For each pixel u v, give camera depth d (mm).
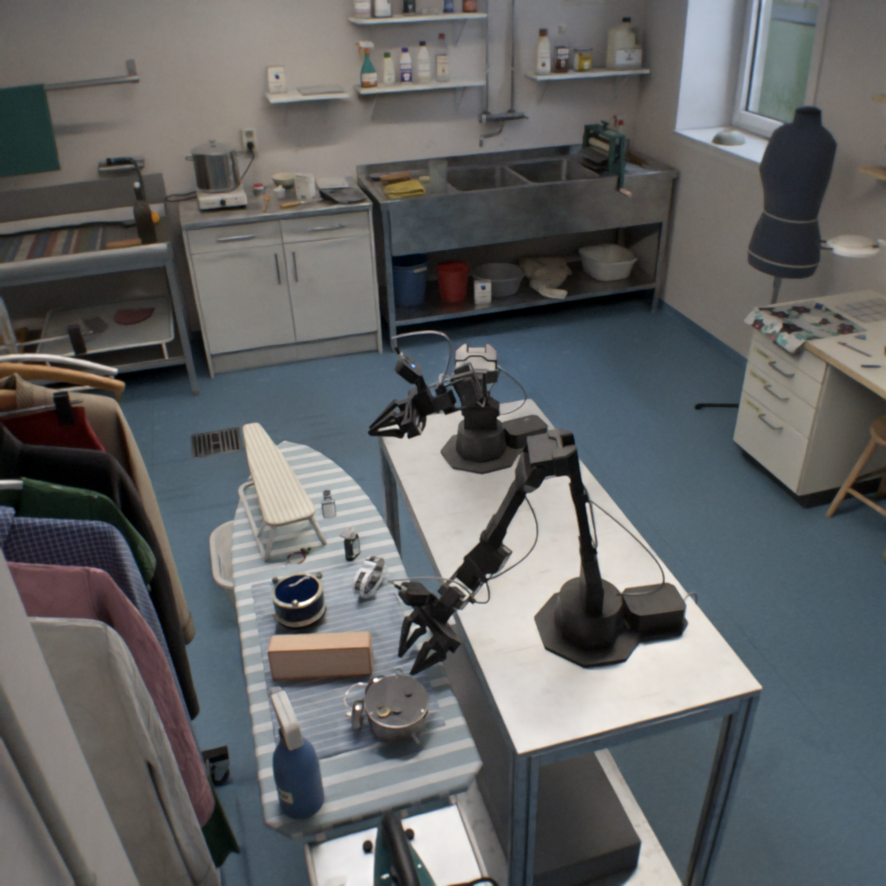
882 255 3560
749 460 3866
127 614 1133
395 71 4743
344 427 4214
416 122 4919
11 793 570
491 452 2175
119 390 1579
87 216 4603
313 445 4071
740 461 3865
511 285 5102
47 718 701
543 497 2056
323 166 4883
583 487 1520
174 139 4570
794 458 3442
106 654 1012
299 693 1578
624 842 1999
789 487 3507
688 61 4699
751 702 1546
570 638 1623
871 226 3590
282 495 1929
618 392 4466
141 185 4372
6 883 521
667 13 4768
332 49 4585
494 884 1173
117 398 1588
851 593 3089
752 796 2375
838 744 2516
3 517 1118
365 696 1488
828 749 2502
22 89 3945
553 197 4751
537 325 5252
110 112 4404
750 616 3000
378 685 1510
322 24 4507
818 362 3200
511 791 1514
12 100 3952
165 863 1235
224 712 2680
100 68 4283
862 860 2184
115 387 1574
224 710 2687
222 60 4446
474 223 4684
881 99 3124
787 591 3108
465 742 1478
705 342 4972
